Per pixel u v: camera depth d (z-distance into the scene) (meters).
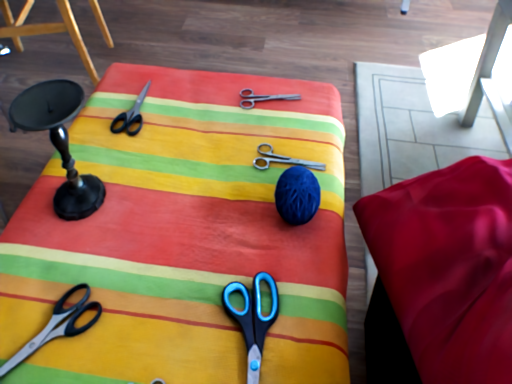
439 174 0.661
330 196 0.740
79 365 0.540
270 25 2.156
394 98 1.746
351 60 1.946
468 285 0.521
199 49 1.992
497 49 1.433
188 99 0.924
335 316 0.593
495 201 0.556
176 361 0.545
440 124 1.638
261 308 0.595
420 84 1.816
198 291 0.614
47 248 0.657
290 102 0.917
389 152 1.528
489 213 0.538
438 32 2.132
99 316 0.580
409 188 0.677
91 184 0.720
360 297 1.148
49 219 0.695
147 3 2.301
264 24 2.162
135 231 0.686
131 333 0.569
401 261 0.606
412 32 2.128
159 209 0.720
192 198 0.739
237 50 1.990
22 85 1.780
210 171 0.784
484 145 1.560
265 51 1.988
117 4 2.289
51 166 0.780
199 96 0.930
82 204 0.695
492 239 0.537
